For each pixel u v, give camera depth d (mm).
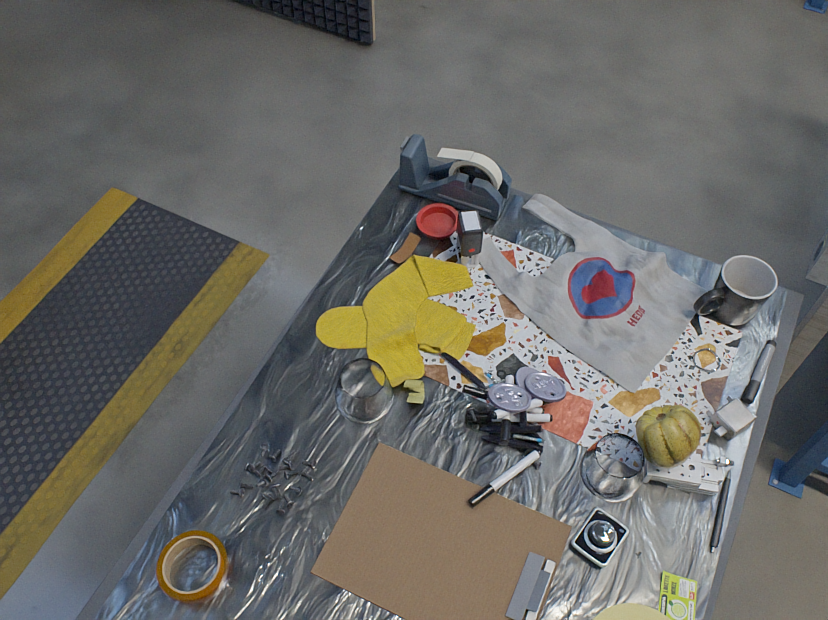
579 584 1163
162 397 2284
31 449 2187
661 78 3062
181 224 2638
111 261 2551
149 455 2185
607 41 3185
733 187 2749
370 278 1470
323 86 3029
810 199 2719
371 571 1169
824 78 3064
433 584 1159
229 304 2464
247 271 2532
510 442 1274
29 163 2795
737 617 1956
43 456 2177
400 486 1242
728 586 1997
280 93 3005
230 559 1181
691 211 2687
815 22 3254
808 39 3194
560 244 1517
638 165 2805
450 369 1361
